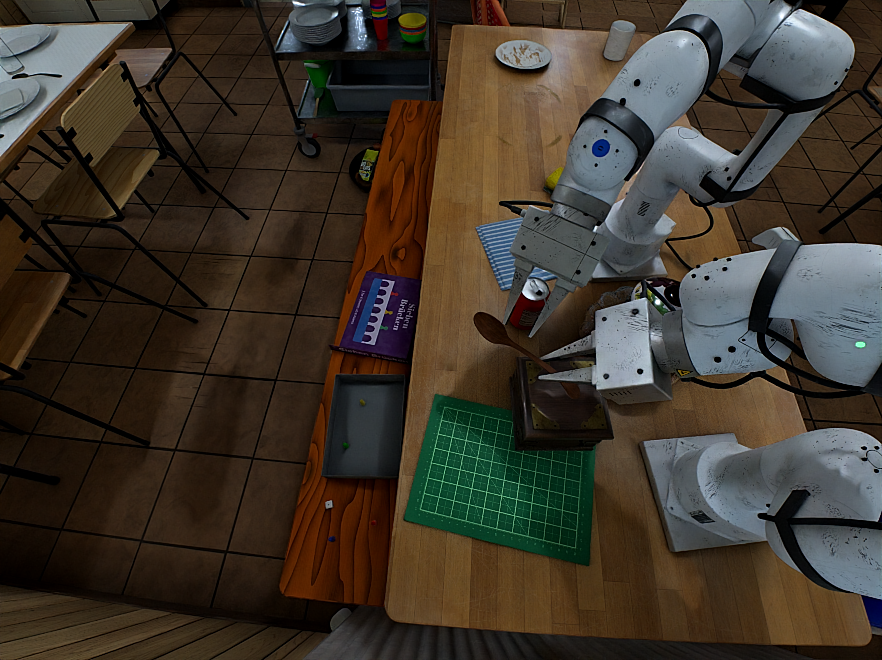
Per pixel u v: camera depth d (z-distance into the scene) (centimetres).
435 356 74.4
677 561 57.9
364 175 199.6
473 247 87.3
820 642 52.5
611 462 65.0
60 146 177.0
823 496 35.4
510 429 67.4
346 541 83.7
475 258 85.8
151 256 142.9
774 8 39.8
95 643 76.9
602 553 58.5
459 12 277.9
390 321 105.8
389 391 100.0
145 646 79.4
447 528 60.0
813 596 55.3
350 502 87.5
